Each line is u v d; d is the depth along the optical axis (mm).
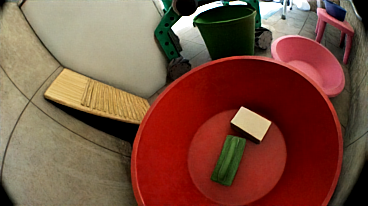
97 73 390
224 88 338
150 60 481
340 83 116
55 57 260
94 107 270
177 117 335
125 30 363
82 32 282
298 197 84
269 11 690
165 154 284
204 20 459
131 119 352
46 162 95
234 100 346
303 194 79
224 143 280
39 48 182
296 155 168
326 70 204
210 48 431
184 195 218
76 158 173
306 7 462
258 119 268
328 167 60
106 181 202
